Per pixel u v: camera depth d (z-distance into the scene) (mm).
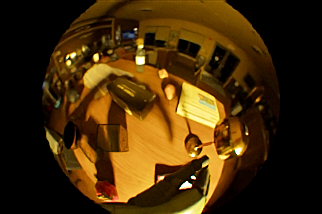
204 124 280
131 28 2392
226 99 2313
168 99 322
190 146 198
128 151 170
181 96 358
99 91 290
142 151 181
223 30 818
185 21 1638
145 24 2440
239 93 2245
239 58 1376
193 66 3382
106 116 224
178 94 377
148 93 235
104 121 209
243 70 1551
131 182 101
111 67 478
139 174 127
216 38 1563
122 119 235
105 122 208
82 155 86
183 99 346
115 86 232
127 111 243
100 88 306
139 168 141
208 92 2207
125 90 226
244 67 1410
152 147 195
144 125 239
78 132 107
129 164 143
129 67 504
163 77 441
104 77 375
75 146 70
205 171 54
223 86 2998
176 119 277
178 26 2035
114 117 231
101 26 974
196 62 2891
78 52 901
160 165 159
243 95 2234
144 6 661
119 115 242
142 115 212
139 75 437
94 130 173
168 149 198
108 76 387
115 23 1381
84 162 73
